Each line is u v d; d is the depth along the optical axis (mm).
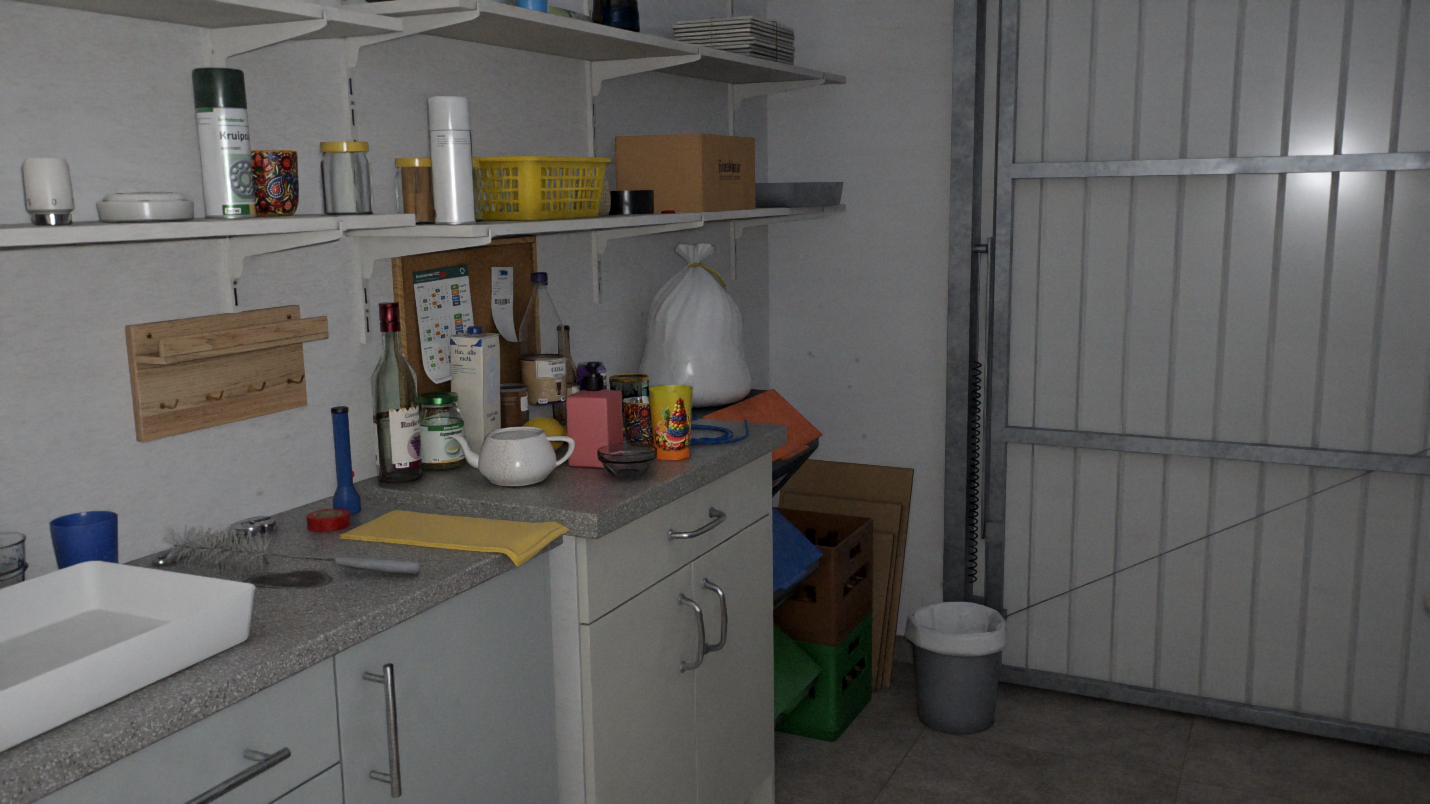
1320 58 2822
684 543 2146
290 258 1884
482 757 1693
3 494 1496
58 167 1353
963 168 3132
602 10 2254
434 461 2102
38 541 1540
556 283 2549
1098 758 2952
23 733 1110
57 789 1084
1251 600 3084
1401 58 2745
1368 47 2778
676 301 2698
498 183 2264
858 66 3322
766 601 2501
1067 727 3120
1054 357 3202
